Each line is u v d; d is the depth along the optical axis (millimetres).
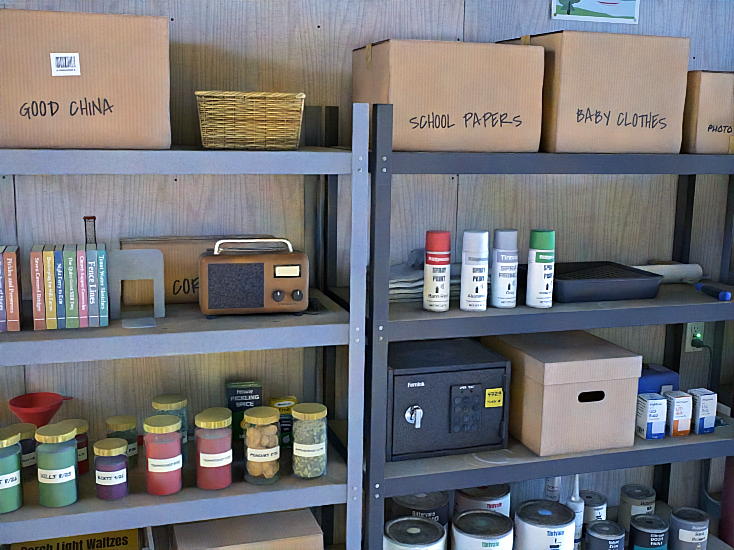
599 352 2349
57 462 1911
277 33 2303
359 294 2010
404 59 2002
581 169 2137
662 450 2369
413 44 2001
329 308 2179
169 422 1998
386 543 2278
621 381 2318
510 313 2161
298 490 2054
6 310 1876
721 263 2878
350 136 2414
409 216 2511
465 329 2116
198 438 2025
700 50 2716
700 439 2431
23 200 2181
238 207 2352
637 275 2448
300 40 2325
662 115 2227
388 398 2191
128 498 1984
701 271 2618
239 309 2034
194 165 1845
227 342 1936
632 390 2334
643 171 2193
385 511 2658
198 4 2228
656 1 2637
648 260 2794
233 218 2353
